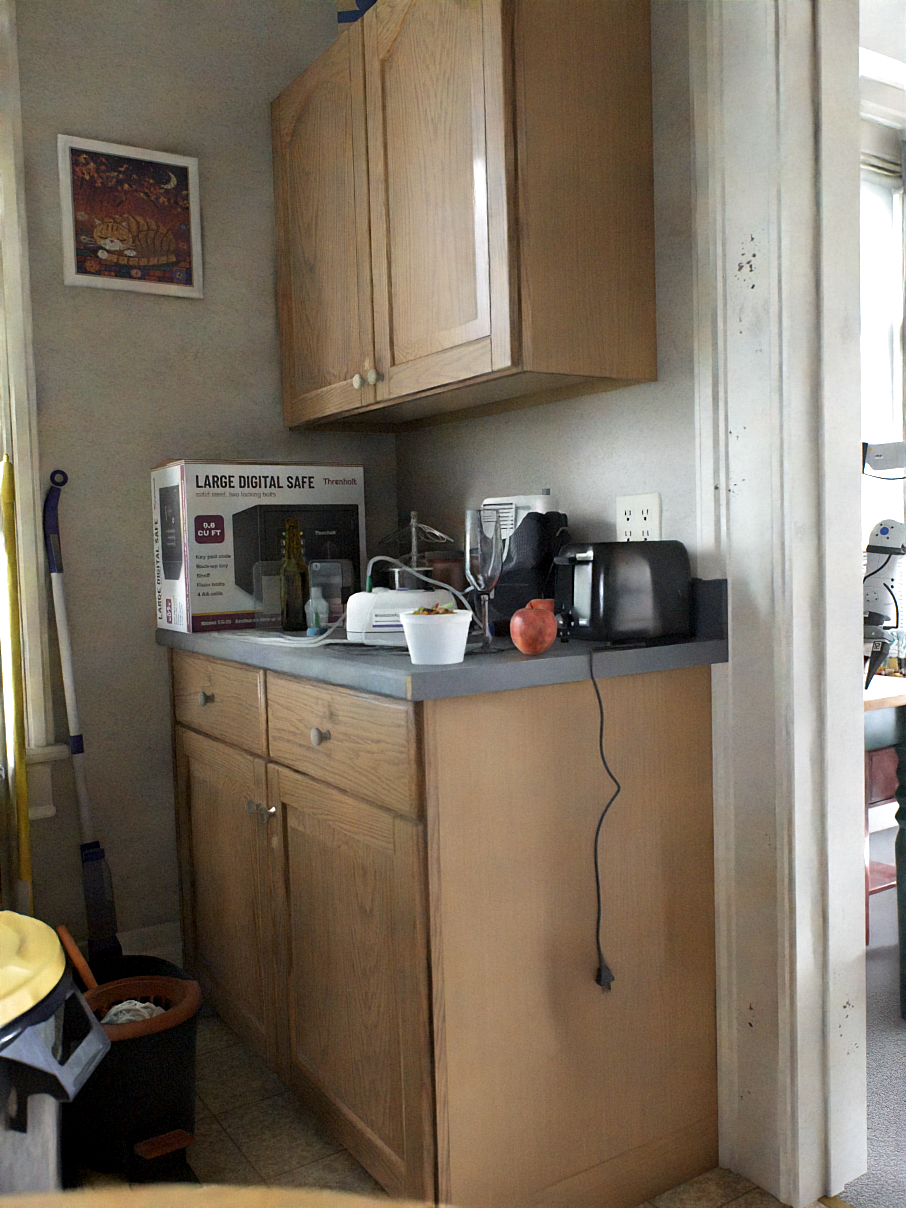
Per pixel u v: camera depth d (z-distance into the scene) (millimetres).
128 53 2264
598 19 1752
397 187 1959
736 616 1709
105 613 2279
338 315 2193
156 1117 1837
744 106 1634
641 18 1803
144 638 2327
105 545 2274
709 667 1742
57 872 2243
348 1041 1668
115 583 2288
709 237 1696
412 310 1939
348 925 1643
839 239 1646
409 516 2615
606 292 1782
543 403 2122
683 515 1818
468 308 1784
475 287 1762
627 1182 1682
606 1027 1646
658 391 1852
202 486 2143
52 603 2219
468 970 1500
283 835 1849
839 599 1677
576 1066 1616
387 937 1537
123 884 2320
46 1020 1289
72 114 2206
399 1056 1537
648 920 1687
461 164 1776
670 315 1817
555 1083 1594
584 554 1656
